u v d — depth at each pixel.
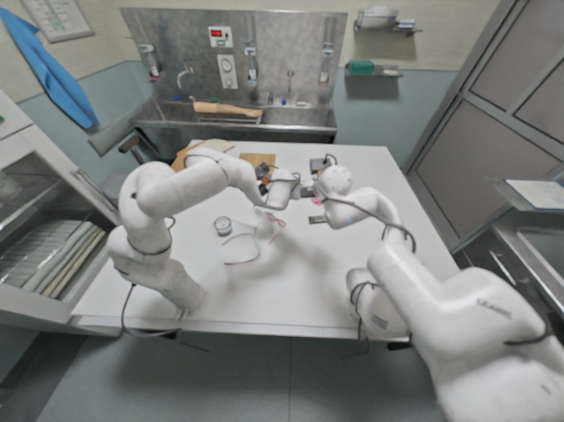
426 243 0.967
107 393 1.181
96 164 1.625
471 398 0.253
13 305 0.786
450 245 1.899
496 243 0.982
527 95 1.334
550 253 0.875
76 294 1.022
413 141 2.315
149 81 1.812
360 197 0.441
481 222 1.619
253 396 1.181
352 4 1.497
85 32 1.475
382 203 0.425
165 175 0.413
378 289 0.520
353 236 0.989
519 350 0.262
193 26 1.636
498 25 1.538
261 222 1.041
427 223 1.052
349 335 0.704
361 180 1.289
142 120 1.721
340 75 1.853
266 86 1.947
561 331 0.738
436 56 1.705
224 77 1.904
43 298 0.883
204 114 1.793
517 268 0.888
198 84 1.970
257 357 1.308
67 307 0.983
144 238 0.458
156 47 1.760
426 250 0.940
